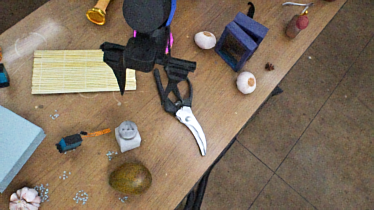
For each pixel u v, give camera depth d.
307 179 1.655
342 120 1.812
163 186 0.787
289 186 1.626
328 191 1.653
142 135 0.821
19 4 1.706
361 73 1.949
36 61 0.829
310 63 1.908
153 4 0.482
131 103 0.845
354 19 2.088
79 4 0.919
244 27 0.845
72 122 0.801
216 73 0.920
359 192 1.681
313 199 1.625
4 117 0.728
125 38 0.907
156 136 0.827
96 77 0.843
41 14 0.887
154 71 0.872
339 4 1.095
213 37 0.912
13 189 0.727
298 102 1.802
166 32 0.575
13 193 0.724
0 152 0.702
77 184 0.754
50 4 0.902
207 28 0.967
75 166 0.767
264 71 0.951
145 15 0.491
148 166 0.797
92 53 0.863
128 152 0.800
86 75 0.840
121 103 0.840
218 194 1.549
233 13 1.003
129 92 0.855
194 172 0.812
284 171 1.648
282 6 1.048
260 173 1.622
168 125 0.842
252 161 1.636
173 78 0.592
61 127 0.793
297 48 1.001
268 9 1.033
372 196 1.687
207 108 0.878
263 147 1.673
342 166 1.715
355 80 1.923
